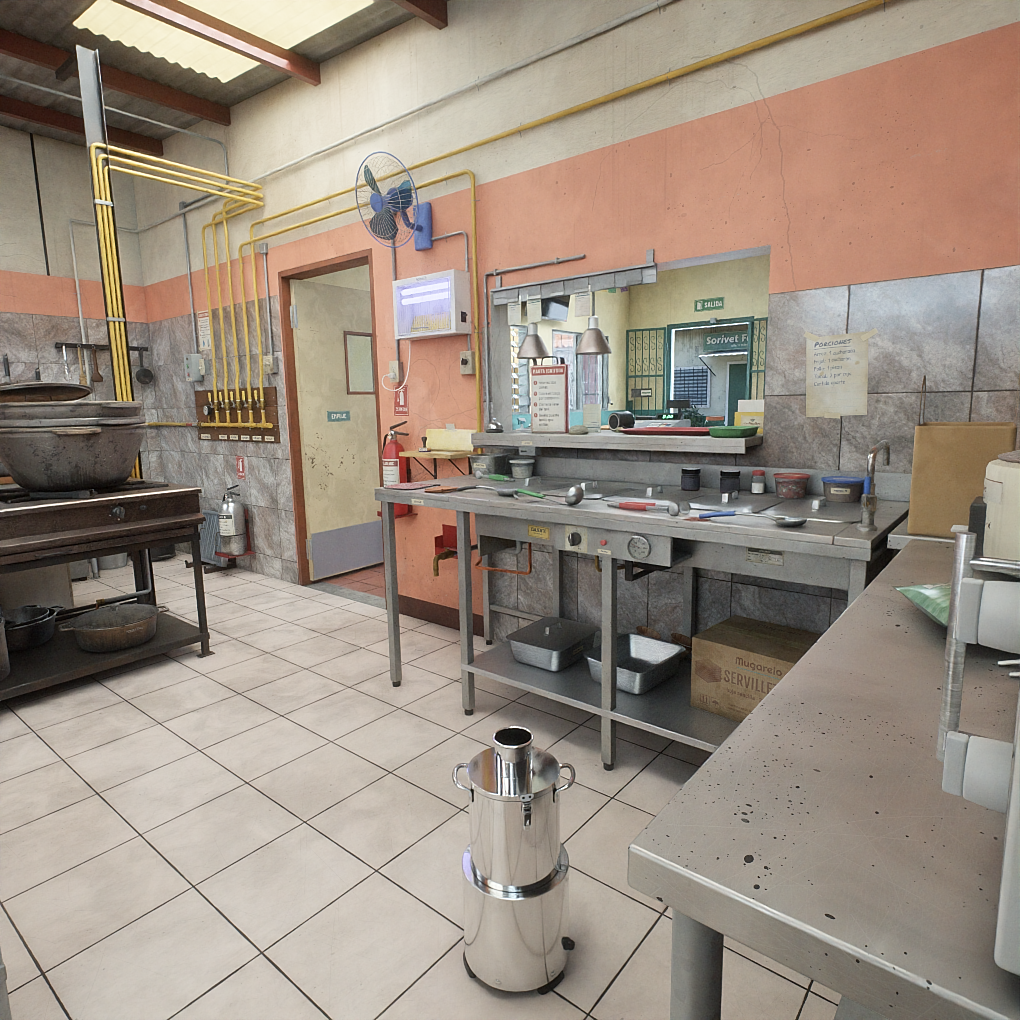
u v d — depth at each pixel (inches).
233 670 120.21
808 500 82.52
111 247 137.45
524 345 118.07
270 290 167.13
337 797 80.60
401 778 84.43
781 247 88.61
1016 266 73.30
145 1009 52.61
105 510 110.88
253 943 58.89
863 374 84.33
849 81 81.11
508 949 52.12
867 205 81.62
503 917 51.75
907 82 77.41
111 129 182.15
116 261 138.14
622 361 323.51
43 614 126.66
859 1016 40.85
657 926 59.91
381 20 126.22
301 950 58.03
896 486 82.99
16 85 157.84
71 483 114.33
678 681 92.16
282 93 153.36
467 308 124.35
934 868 17.50
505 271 117.80
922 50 76.11
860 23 79.60
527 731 55.06
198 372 193.93
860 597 41.15
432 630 139.41
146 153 199.72
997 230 73.94
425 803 79.04
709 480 98.62
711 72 91.41
